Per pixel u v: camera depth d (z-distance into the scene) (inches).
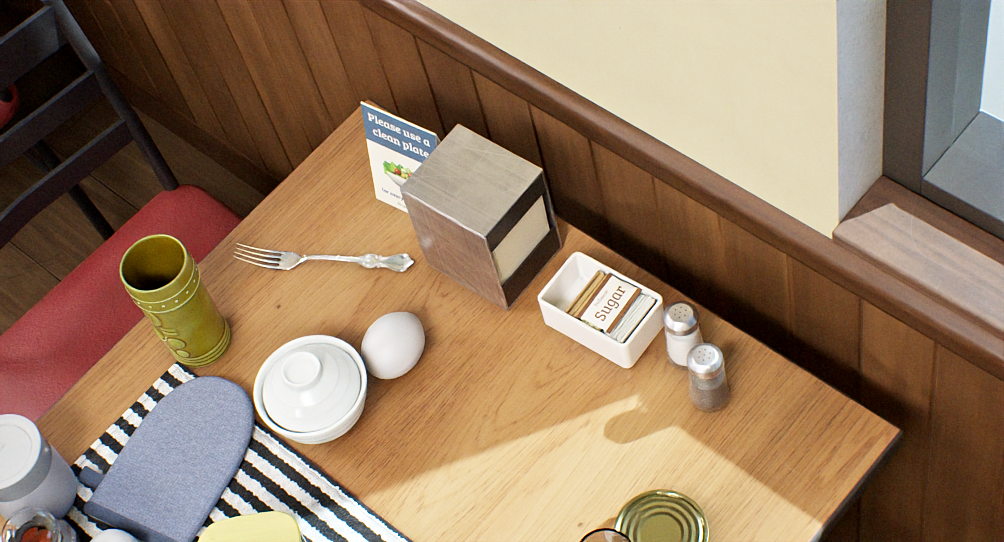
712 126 68.21
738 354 72.53
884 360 72.44
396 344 72.96
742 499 69.06
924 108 62.48
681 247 78.09
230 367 76.51
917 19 58.86
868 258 66.08
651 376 72.69
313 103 98.00
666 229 77.79
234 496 72.87
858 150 64.63
